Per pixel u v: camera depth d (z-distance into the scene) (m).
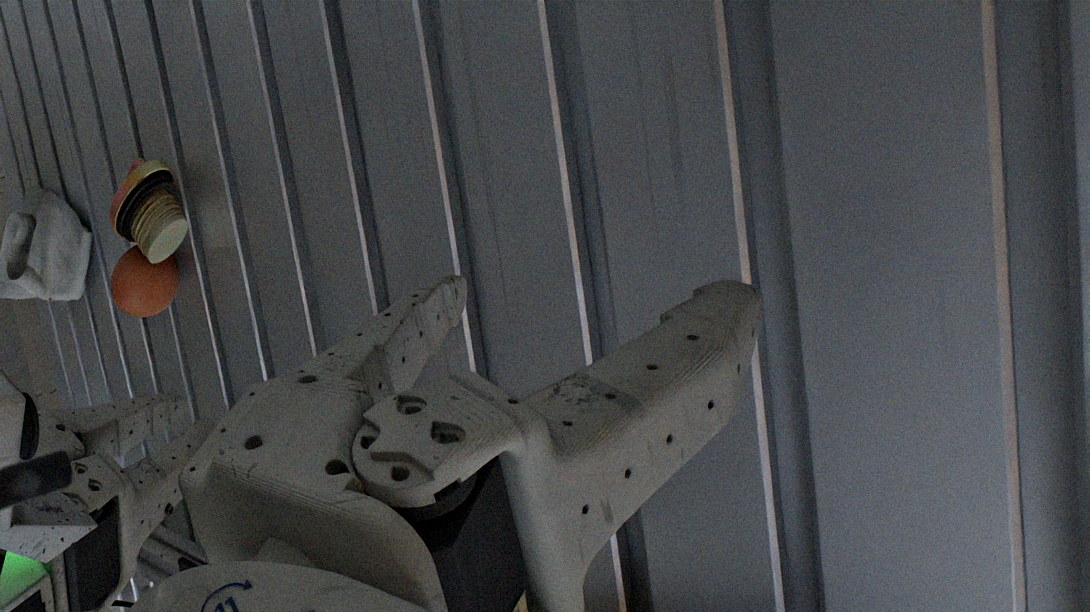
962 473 0.162
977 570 0.164
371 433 0.114
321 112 0.303
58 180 0.564
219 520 0.138
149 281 0.407
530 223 0.235
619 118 0.204
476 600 0.101
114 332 0.544
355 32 0.277
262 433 0.128
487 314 0.258
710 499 0.209
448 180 0.261
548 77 0.219
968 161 0.149
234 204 0.377
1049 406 0.155
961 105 0.148
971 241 0.152
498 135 0.237
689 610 0.222
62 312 0.629
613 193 0.211
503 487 0.106
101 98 0.468
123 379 0.551
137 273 0.407
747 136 0.188
